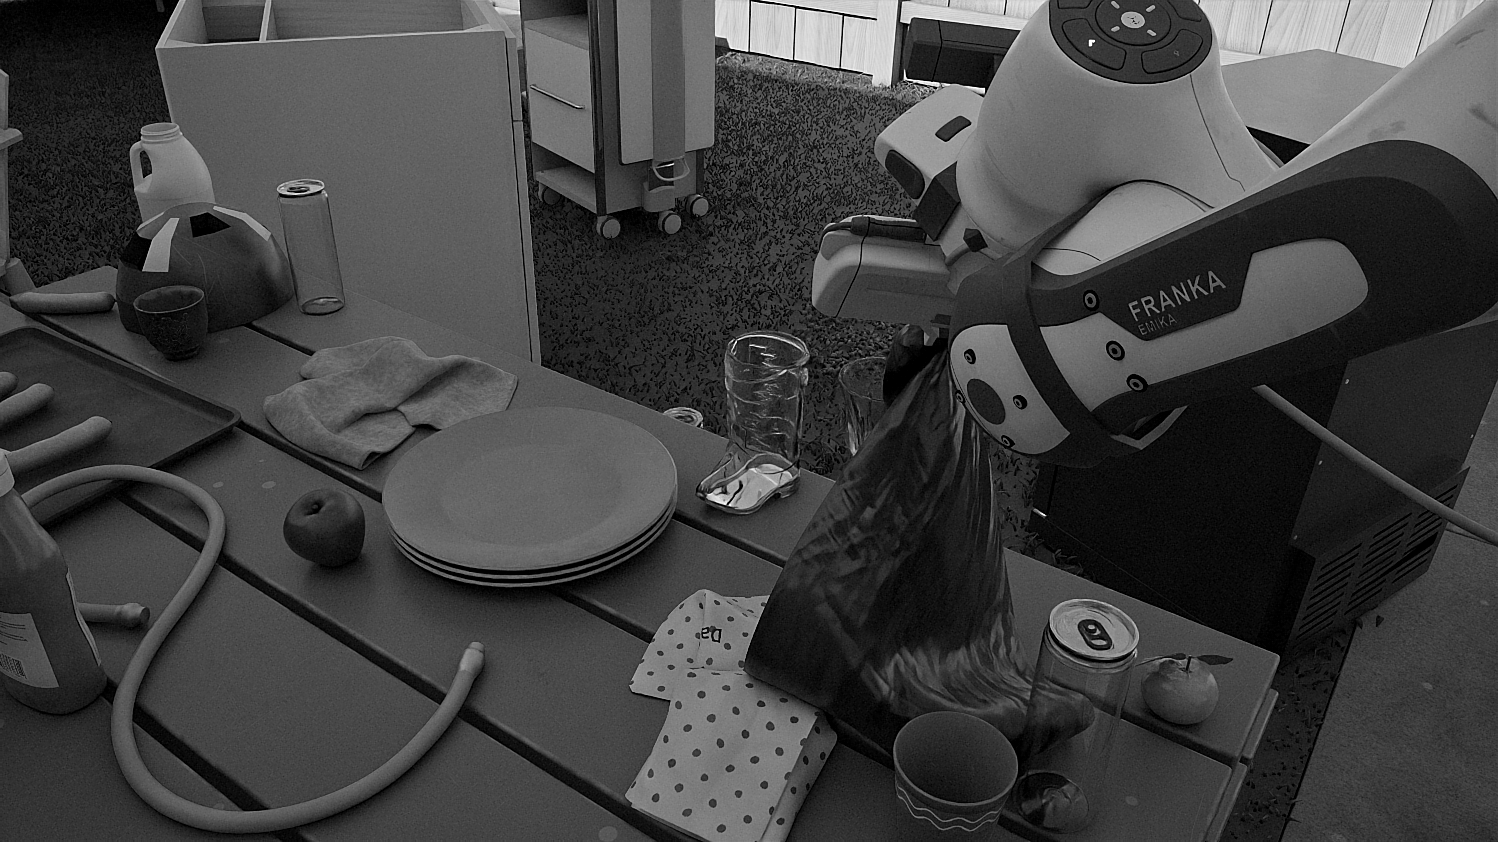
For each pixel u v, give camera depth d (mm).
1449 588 2143
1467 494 2427
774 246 3551
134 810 750
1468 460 2548
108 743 800
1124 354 422
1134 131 483
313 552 942
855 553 758
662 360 2870
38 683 801
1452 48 320
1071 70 473
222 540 995
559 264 3387
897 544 765
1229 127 482
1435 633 2029
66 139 4343
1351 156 328
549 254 3452
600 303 3156
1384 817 1666
